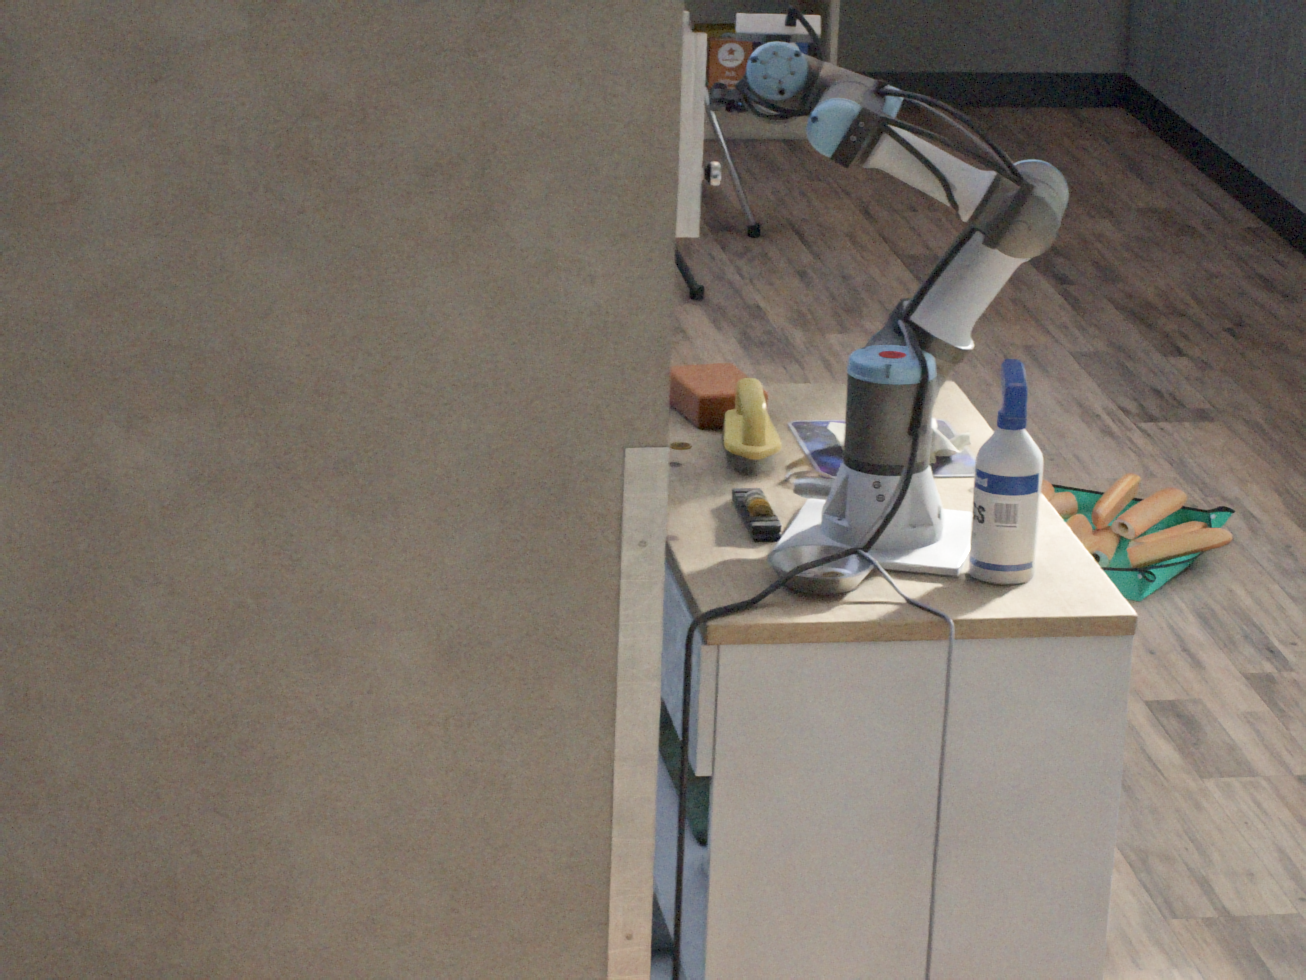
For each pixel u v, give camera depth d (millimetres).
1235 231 8979
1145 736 5863
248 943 3652
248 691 3561
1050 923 3962
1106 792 3918
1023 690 3863
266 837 3615
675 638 3956
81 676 3532
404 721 3594
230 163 3383
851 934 3933
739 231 8822
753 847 3881
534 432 3512
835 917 3923
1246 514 6928
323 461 3493
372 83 3376
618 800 3652
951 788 3890
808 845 3890
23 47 3319
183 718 3561
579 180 3434
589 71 3400
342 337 3454
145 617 3521
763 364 7769
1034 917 3957
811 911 3917
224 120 3368
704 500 4153
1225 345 8017
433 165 3410
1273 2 8952
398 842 3637
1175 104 9783
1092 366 7831
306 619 3544
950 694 3853
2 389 3425
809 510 4099
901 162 3904
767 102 4010
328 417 3479
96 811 3581
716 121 8664
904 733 3861
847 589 3879
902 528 3982
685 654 3774
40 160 3357
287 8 3341
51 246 3385
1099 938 3977
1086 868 3945
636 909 3696
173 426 3460
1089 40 10200
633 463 3535
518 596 3566
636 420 3522
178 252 3404
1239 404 7601
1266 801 5624
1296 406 7601
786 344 7917
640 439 3529
